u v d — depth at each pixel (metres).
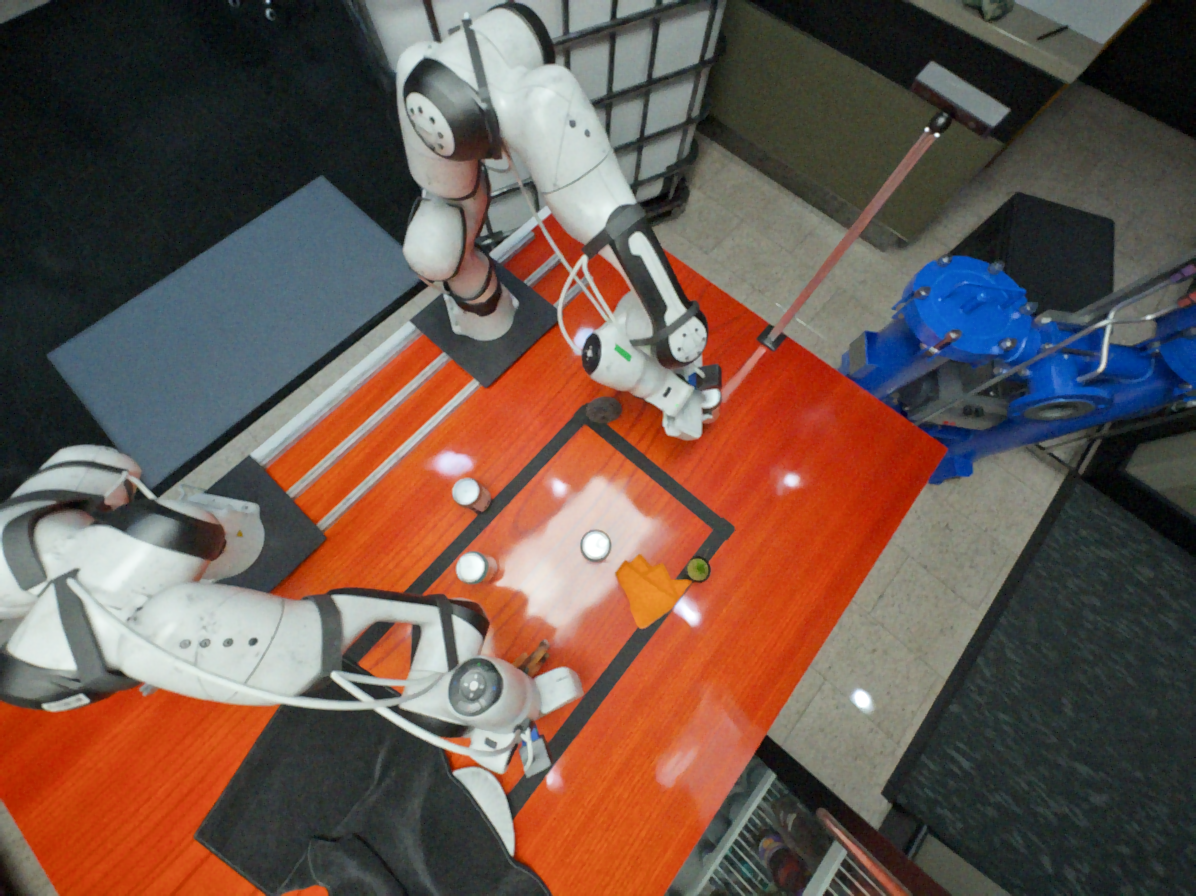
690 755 0.875
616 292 1.223
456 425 1.089
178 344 1.997
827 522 1.029
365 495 1.030
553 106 0.491
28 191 2.270
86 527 0.490
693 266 2.194
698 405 0.859
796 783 0.908
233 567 0.923
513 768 0.863
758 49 1.947
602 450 1.075
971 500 1.837
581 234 0.586
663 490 1.046
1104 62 2.572
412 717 0.592
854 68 1.755
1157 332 1.074
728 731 0.890
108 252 2.158
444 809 0.818
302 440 1.070
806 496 1.048
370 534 1.002
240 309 2.061
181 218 2.232
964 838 1.467
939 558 1.759
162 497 1.781
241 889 0.797
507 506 1.027
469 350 1.127
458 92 0.483
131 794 0.839
